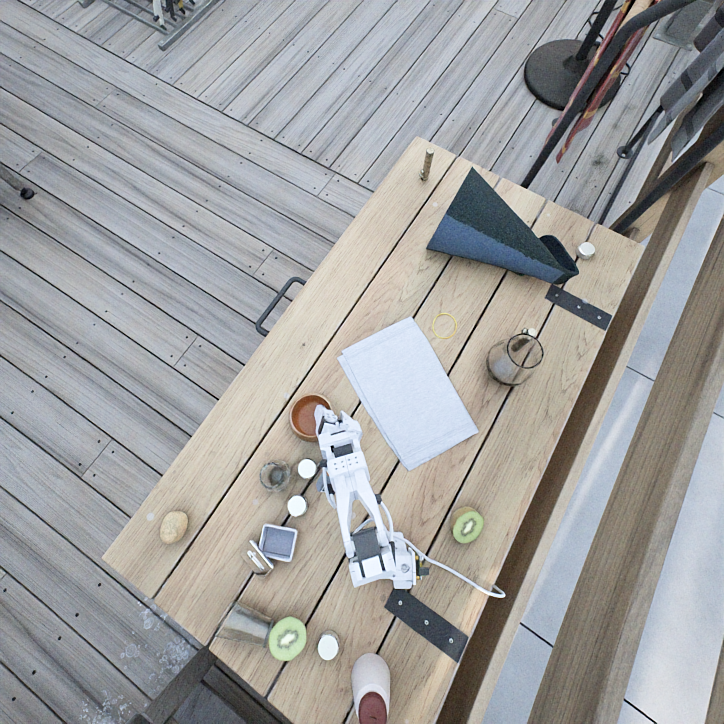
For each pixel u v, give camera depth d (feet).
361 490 1.763
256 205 5.421
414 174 3.173
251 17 6.647
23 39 6.417
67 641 3.805
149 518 2.345
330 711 2.057
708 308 2.192
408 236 2.983
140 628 3.832
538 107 6.017
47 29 6.498
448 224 2.510
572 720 1.562
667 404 2.050
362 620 2.182
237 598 2.265
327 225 5.320
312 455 2.466
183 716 3.233
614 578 1.734
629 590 1.626
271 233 5.276
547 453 2.474
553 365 2.659
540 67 6.103
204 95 6.080
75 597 3.916
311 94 6.094
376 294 2.826
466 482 2.418
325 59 6.339
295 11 6.701
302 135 5.829
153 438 4.406
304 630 2.067
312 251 5.187
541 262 2.632
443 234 2.556
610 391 2.797
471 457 2.465
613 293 2.835
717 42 2.934
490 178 3.162
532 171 3.606
